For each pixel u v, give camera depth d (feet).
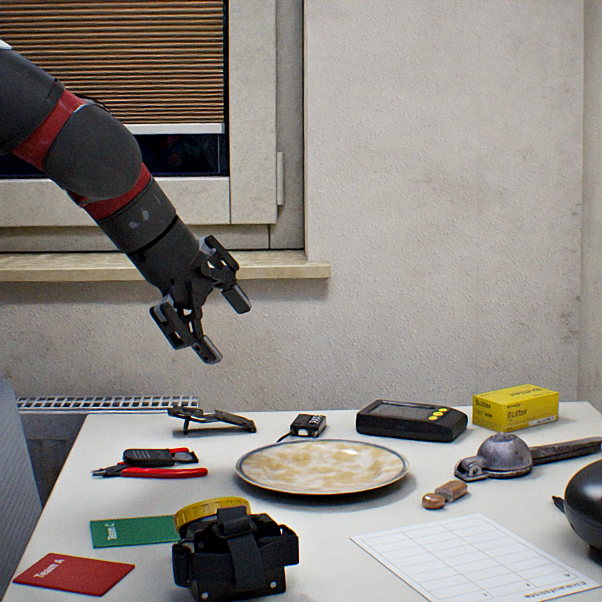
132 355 5.632
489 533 3.721
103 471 4.259
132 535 3.670
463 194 5.714
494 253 5.760
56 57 5.796
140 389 5.653
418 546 3.619
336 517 3.886
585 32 5.660
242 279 5.522
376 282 5.715
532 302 5.805
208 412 5.698
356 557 3.542
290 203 6.029
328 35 5.569
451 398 5.814
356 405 5.769
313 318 5.702
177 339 4.391
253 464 4.279
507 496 4.079
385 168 5.662
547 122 5.719
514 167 5.726
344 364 5.742
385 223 5.690
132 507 3.953
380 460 4.344
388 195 5.677
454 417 4.831
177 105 5.896
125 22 5.815
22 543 4.046
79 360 5.608
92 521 3.783
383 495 4.102
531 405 4.915
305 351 5.715
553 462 4.450
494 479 4.264
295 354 5.712
